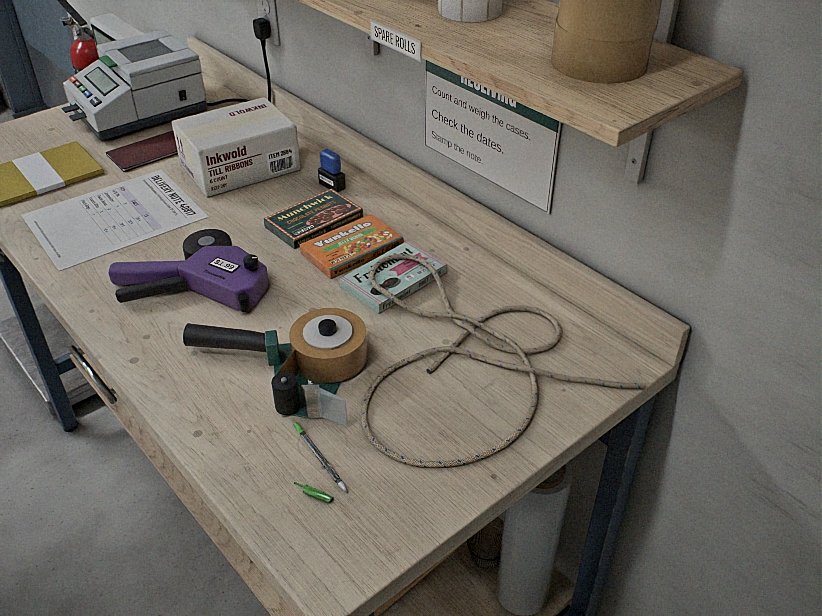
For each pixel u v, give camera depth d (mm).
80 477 2171
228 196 1564
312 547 964
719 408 1195
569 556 1691
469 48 974
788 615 1266
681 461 1306
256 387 1168
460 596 1618
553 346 1234
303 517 996
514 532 1426
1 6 3552
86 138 1745
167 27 2111
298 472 1050
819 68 875
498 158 1328
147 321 1280
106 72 1761
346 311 1216
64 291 1339
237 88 1898
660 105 856
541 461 1063
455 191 1443
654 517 1420
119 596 1902
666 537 1418
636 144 1090
